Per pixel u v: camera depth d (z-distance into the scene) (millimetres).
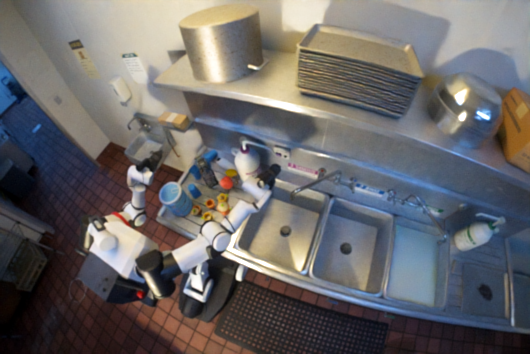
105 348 1309
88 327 1405
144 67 1131
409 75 399
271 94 587
